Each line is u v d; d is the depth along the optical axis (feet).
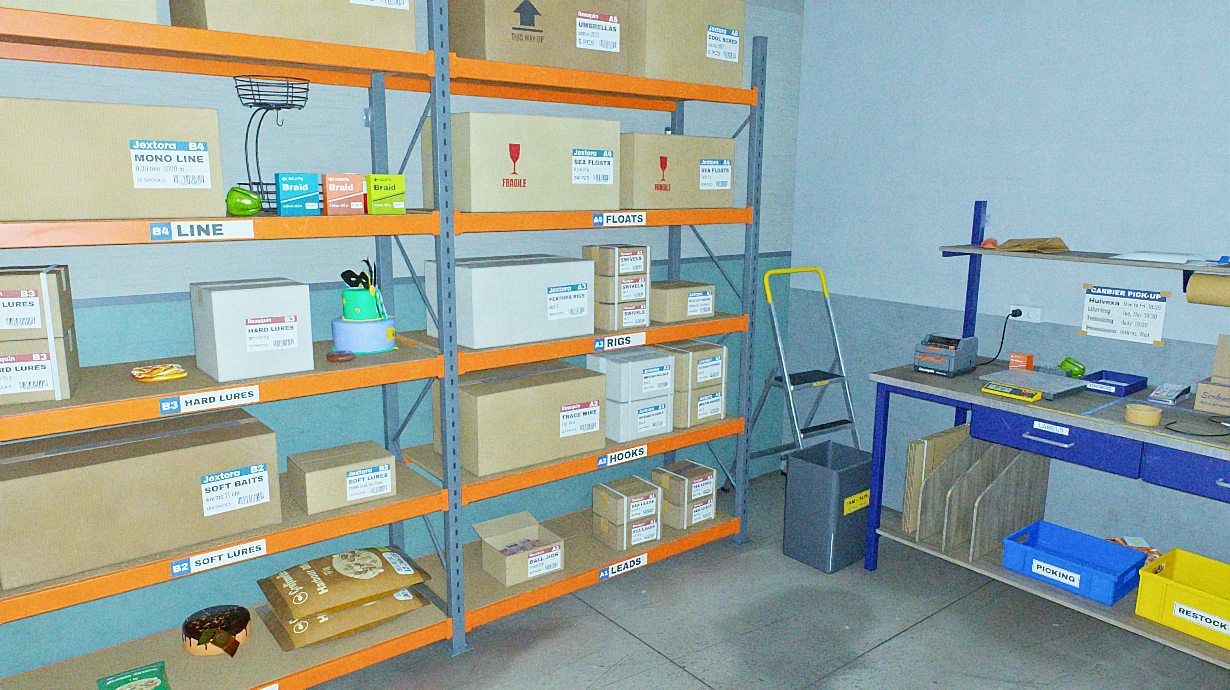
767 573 11.949
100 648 9.202
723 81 11.354
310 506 8.768
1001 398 10.242
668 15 10.543
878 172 13.842
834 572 11.968
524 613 10.779
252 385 7.946
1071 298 11.652
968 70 12.442
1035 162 11.828
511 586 10.609
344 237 10.181
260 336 8.127
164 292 9.041
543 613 10.784
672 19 10.595
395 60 8.315
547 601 11.092
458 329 9.802
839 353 14.393
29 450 7.747
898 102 13.408
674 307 11.576
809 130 14.846
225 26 7.466
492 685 9.240
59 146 6.849
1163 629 9.306
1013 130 12.020
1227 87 9.972
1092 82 11.128
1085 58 11.162
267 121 9.421
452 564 9.664
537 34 9.405
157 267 8.961
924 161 13.168
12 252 8.151
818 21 14.435
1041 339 12.043
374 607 9.500
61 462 7.433
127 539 7.657
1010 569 10.701
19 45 7.771
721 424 12.228
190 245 9.128
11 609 7.005
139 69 8.439
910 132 13.302
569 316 10.381
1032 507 11.833
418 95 10.484
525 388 10.136
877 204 13.925
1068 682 9.406
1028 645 10.153
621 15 10.033
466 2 9.289
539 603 10.588
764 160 14.628
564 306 10.307
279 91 9.450
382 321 9.387
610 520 11.660
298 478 8.913
